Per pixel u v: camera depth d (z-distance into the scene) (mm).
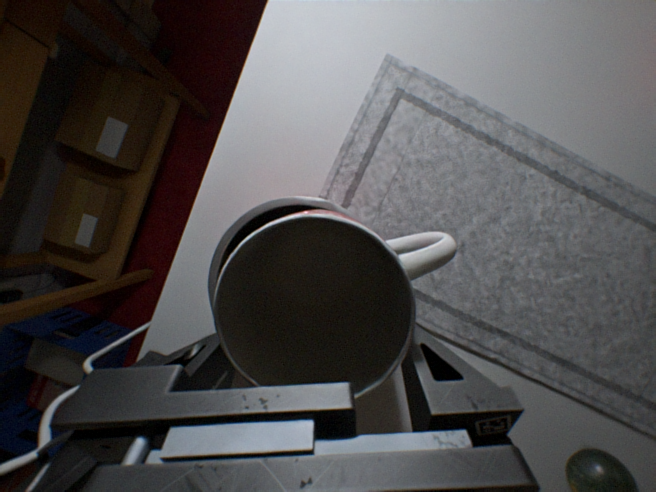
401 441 70
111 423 73
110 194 900
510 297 344
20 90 512
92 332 1102
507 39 330
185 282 341
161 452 67
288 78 329
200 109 1083
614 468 322
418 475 58
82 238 893
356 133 330
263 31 325
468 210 337
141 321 1212
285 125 332
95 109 842
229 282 114
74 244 894
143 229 1190
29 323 1022
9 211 876
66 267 978
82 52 910
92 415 74
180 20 1144
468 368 103
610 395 353
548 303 345
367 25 327
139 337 1216
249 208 337
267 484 58
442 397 94
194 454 66
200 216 336
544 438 360
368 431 355
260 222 278
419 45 329
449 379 108
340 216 103
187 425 72
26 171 881
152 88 948
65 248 974
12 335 1006
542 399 357
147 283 1203
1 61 472
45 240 971
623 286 346
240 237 260
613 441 361
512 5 328
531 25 330
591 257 343
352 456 61
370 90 327
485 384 97
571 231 341
